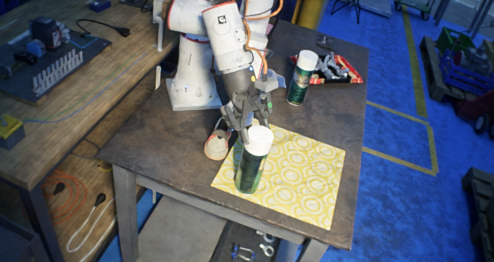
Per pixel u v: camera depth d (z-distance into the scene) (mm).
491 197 1975
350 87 1474
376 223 2016
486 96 2841
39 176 832
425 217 2109
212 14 783
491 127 2928
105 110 1053
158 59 1301
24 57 1068
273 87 784
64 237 1390
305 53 1213
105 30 1361
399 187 2265
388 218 2058
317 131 1222
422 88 3312
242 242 1554
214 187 970
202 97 1177
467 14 5703
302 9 2515
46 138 907
